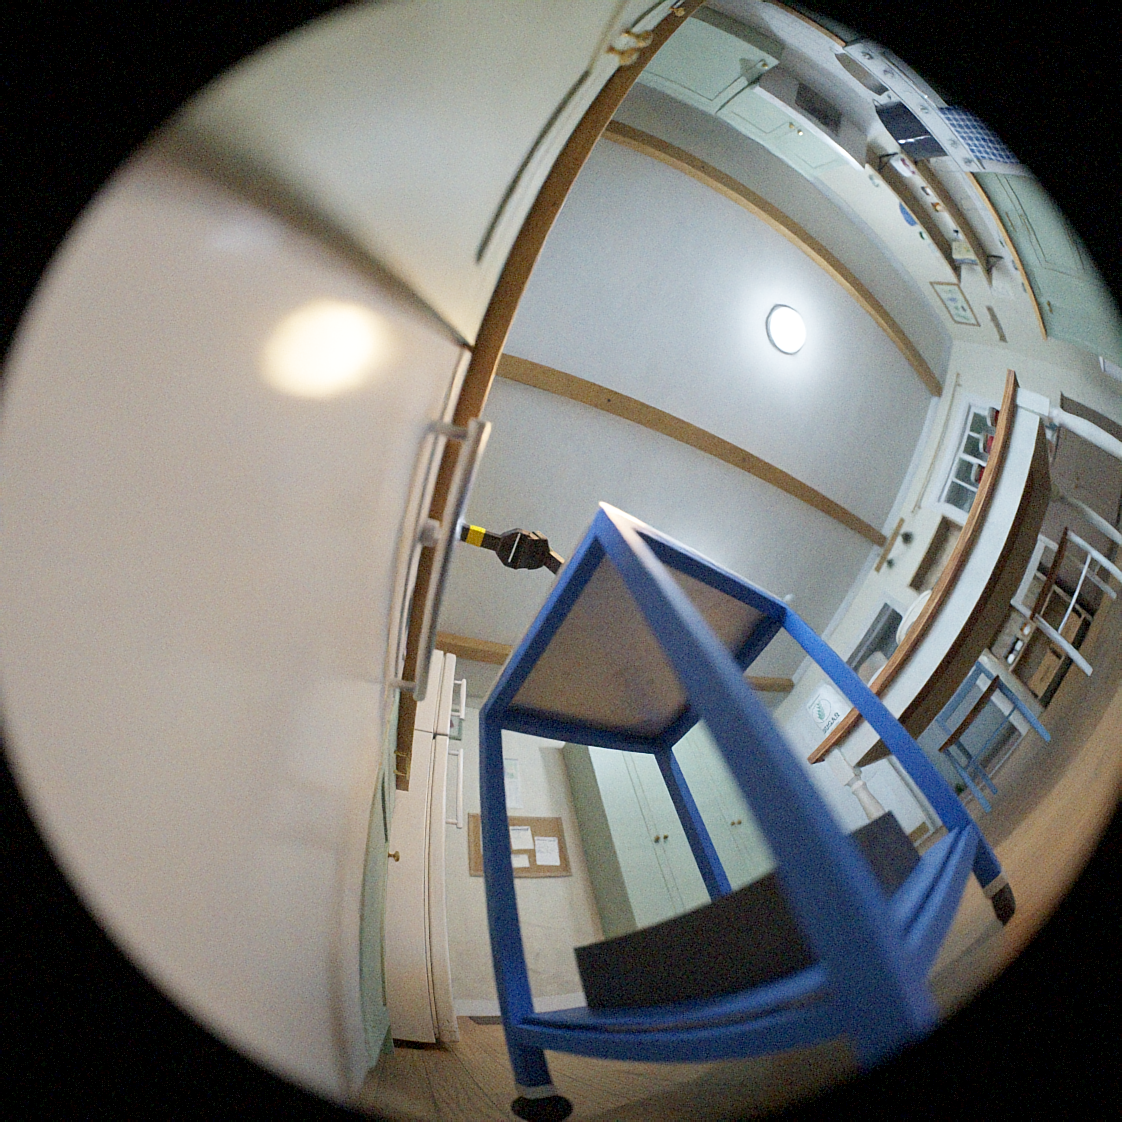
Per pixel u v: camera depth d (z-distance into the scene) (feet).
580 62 0.370
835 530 9.168
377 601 1.038
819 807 0.473
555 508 7.529
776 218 4.840
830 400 7.324
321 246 0.249
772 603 2.155
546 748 9.016
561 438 6.902
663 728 2.718
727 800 7.277
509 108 0.337
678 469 7.577
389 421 0.666
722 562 8.880
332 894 0.534
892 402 7.568
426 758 3.796
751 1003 0.278
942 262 3.677
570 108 0.639
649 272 5.614
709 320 6.188
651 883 5.013
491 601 8.260
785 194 4.722
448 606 8.133
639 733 2.689
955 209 1.886
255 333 0.174
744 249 5.468
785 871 0.415
